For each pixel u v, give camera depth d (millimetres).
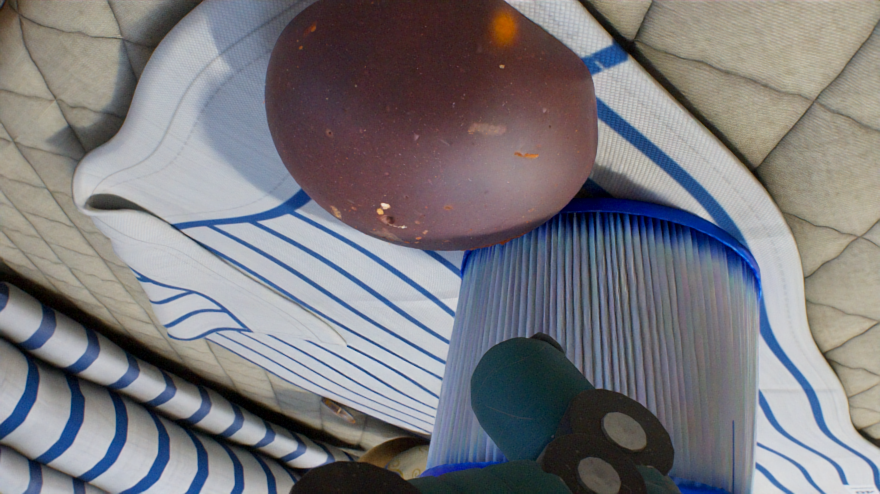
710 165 184
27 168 337
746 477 192
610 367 188
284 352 513
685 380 188
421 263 299
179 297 422
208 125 234
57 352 578
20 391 529
